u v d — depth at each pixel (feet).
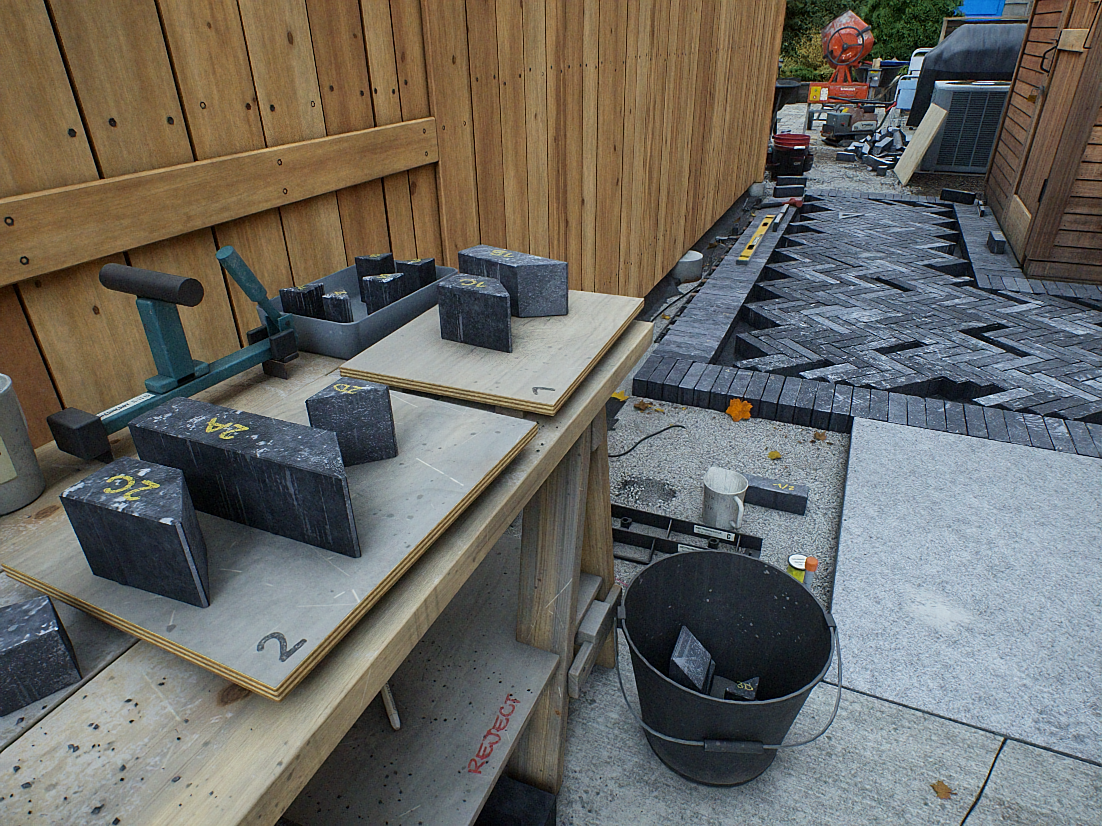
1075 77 11.167
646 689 3.795
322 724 1.563
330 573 1.807
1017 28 24.760
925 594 5.307
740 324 10.968
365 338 3.267
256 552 1.884
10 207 2.514
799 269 12.580
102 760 1.479
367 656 1.718
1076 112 10.775
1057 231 11.559
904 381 8.521
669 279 12.605
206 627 1.647
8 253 2.535
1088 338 9.610
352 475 2.209
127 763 1.472
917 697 4.495
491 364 2.937
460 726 3.230
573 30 6.725
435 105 4.784
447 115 4.932
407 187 4.753
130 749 1.502
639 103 8.927
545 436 2.645
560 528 3.374
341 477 1.732
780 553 6.152
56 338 2.802
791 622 4.160
